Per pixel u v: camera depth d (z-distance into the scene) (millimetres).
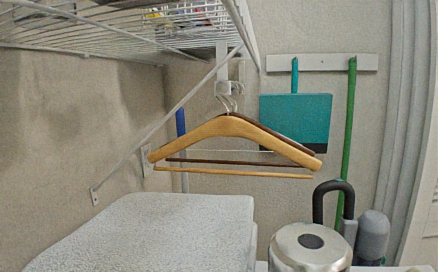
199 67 917
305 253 193
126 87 705
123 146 696
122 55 678
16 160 369
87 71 539
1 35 325
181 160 680
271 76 873
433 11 556
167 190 1022
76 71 504
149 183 860
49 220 435
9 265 338
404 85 728
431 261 731
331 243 203
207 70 914
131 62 727
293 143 599
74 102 503
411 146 734
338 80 830
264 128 606
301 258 187
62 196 471
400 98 740
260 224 1028
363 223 596
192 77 932
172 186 1069
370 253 583
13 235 355
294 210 982
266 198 993
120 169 682
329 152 897
